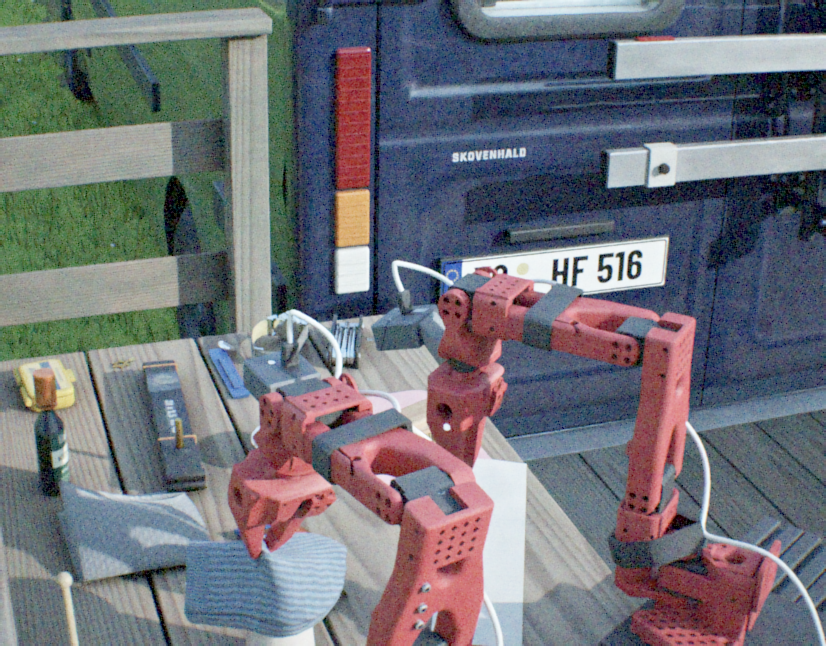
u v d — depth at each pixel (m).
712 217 2.980
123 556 1.187
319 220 2.688
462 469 0.806
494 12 2.675
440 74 2.657
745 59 2.672
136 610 1.145
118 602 1.154
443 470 0.806
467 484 0.787
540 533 1.270
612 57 2.579
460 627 0.831
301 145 2.618
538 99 2.733
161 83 4.112
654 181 2.707
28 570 1.191
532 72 2.714
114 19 2.325
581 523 2.739
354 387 0.908
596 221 2.885
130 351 1.598
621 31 2.723
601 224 2.879
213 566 1.027
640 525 1.028
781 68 2.708
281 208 2.731
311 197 2.663
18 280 2.465
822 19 2.882
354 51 2.561
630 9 2.747
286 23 2.535
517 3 2.706
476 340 1.059
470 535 0.779
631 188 2.889
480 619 1.147
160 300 2.575
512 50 2.682
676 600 1.055
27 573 1.187
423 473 0.797
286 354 0.973
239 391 1.507
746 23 2.814
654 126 2.843
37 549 1.222
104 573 1.176
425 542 0.759
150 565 1.188
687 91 2.833
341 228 2.695
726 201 2.975
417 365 1.582
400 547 0.779
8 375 1.535
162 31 2.283
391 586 0.794
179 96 3.806
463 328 1.051
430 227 2.780
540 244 2.874
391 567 1.216
